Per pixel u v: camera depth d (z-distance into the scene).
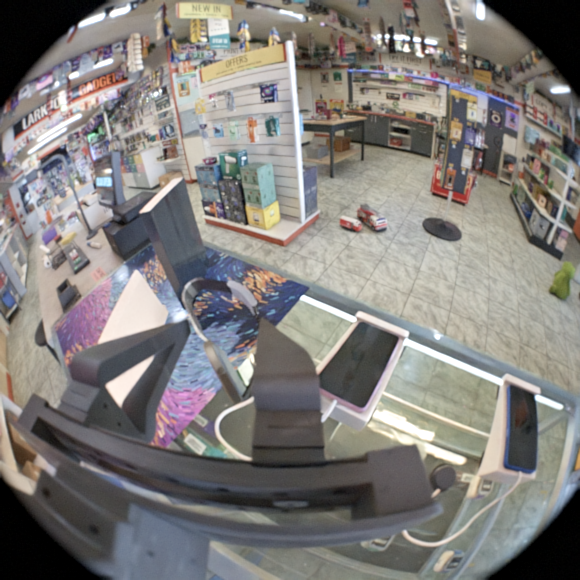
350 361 0.315
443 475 0.207
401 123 4.805
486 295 1.649
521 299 1.566
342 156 3.732
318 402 0.067
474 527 0.533
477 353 0.344
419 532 0.361
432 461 0.554
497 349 1.293
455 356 0.359
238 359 0.375
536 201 2.027
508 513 0.487
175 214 0.390
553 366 1.053
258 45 3.365
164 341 0.117
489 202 2.996
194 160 3.592
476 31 0.980
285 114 1.669
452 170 1.747
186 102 3.074
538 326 1.337
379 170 3.799
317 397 0.067
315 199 2.420
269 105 1.673
